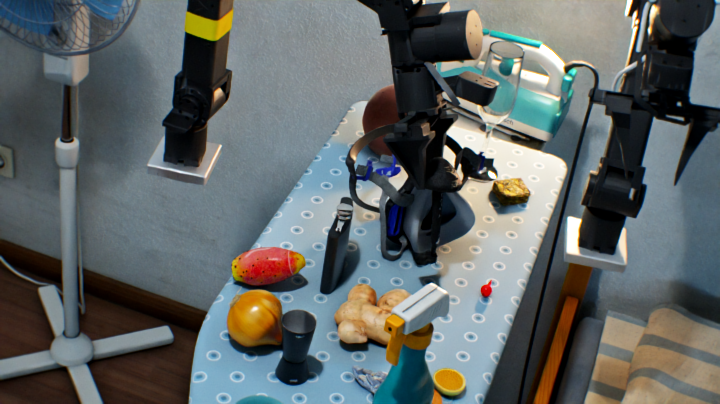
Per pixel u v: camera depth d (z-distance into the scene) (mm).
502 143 1891
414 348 1229
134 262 2674
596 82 1899
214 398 1353
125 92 2421
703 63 1984
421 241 1606
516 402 2526
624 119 1320
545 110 1911
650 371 1993
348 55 2204
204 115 1624
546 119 1912
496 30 2079
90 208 2629
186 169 1682
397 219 1602
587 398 2024
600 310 2327
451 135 1889
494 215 1727
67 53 2014
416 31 1443
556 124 1914
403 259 1613
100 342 2592
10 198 2698
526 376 2478
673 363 2018
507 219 1723
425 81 1465
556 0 2012
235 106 2350
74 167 2264
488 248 1660
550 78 1919
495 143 1888
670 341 2074
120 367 2580
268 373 1399
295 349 1358
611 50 2028
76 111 2260
